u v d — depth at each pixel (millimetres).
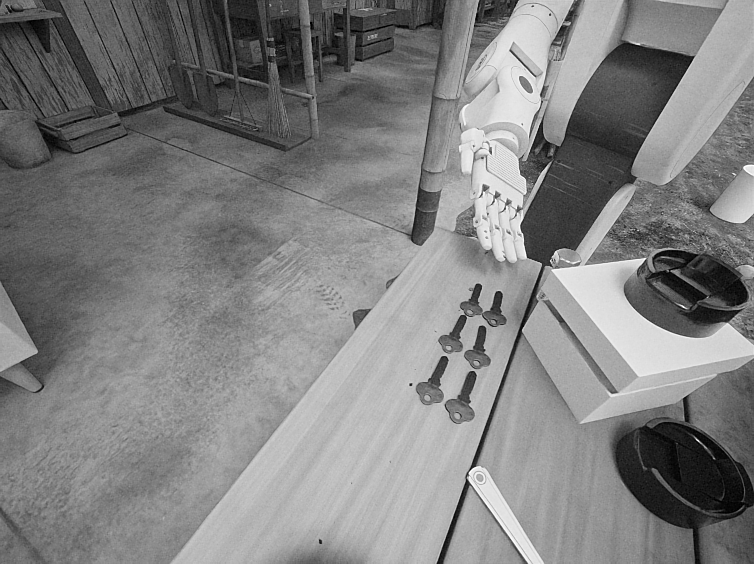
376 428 276
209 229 1732
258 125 2564
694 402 305
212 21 2923
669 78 430
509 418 287
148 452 987
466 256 434
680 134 424
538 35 506
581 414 282
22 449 978
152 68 2708
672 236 1868
